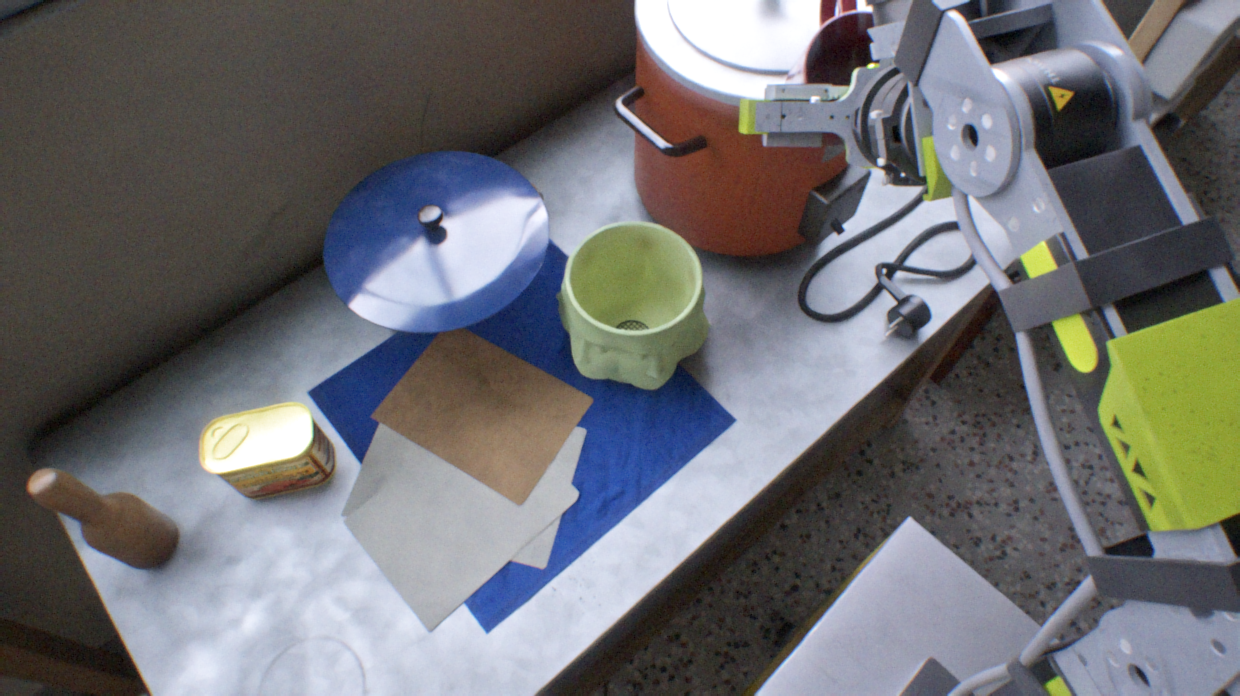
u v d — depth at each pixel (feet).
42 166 2.189
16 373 2.573
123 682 3.700
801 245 3.132
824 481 4.769
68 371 2.709
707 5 2.450
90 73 2.112
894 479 4.773
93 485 2.650
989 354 5.195
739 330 2.941
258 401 2.804
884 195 3.257
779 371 2.855
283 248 3.004
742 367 2.864
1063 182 1.085
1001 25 1.213
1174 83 2.380
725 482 2.649
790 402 2.794
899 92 1.344
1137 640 1.115
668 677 4.229
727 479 2.654
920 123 1.330
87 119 2.187
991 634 2.388
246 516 2.596
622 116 2.519
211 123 2.454
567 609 2.447
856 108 1.559
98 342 2.714
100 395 2.875
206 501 2.622
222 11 2.242
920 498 4.712
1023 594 4.431
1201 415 0.991
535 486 2.633
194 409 2.789
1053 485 4.747
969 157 1.176
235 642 2.401
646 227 2.643
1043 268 1.093
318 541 2.555
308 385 2.835
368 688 2.336
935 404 5.018
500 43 3.050
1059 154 1.109
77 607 3.608
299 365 2.875
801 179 2.635
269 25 2.367
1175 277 1.044
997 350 5.210
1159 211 1.083
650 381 2.628
